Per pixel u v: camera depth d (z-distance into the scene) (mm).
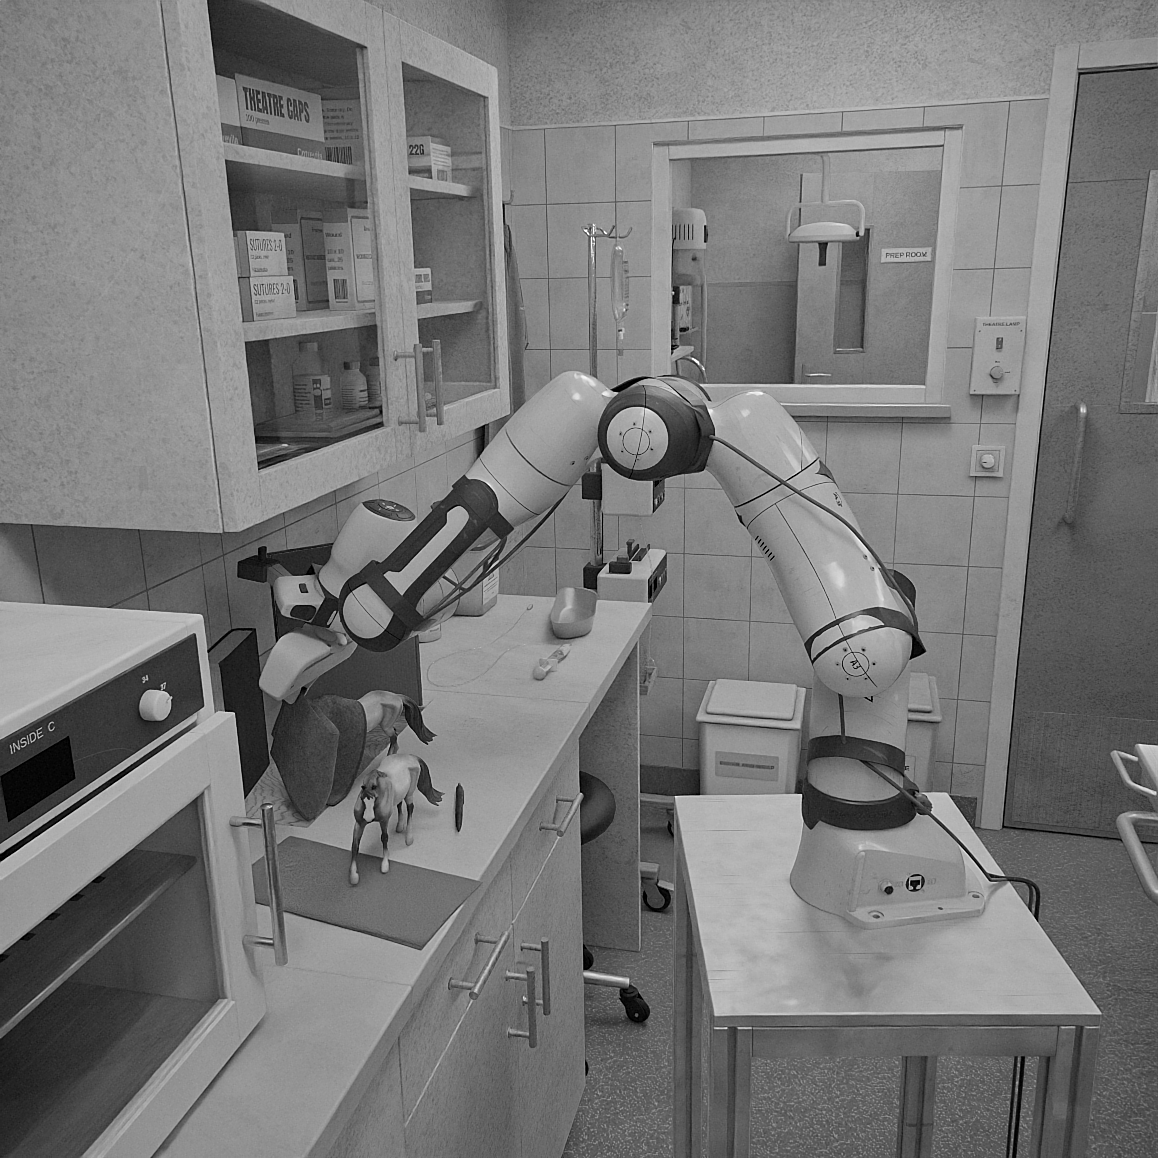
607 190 3059
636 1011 2458
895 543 3122
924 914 1273
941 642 3165
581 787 2360
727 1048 1138
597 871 2693
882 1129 2171
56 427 1252
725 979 1179
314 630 1487
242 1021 1085
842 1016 1126
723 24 2879
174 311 1175
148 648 940
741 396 1209
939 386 2994
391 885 1373
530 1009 1598
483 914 1478
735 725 3040
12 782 793
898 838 1274
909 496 3077
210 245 1155
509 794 1605
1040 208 2799
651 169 3018
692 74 2929
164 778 939
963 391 2968
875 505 3107
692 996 1628
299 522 2017
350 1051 1092
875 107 2835
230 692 1548
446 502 1278
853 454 3084
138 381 1209
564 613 2419
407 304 1651
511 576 3279
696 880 1366
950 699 3204
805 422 3093
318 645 1445
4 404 1261
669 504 3257
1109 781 3161
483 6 2830
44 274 1202
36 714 817
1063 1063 1139
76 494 1270
